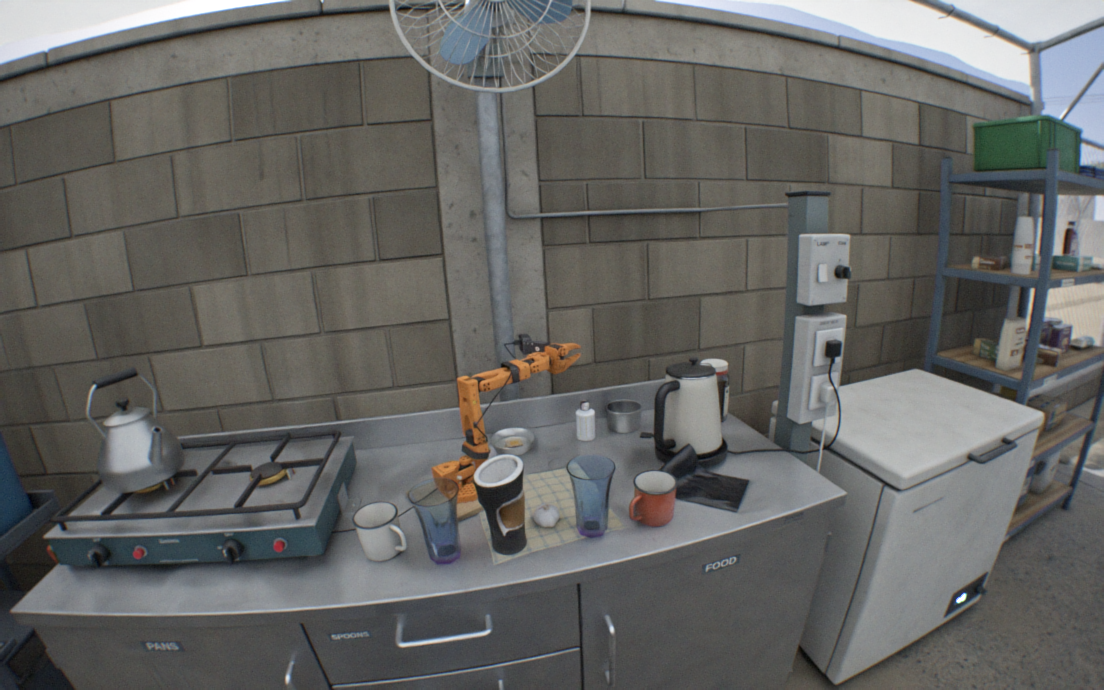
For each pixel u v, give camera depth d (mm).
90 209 1026
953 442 1013
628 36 1273
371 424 1171
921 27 1441
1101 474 1777
